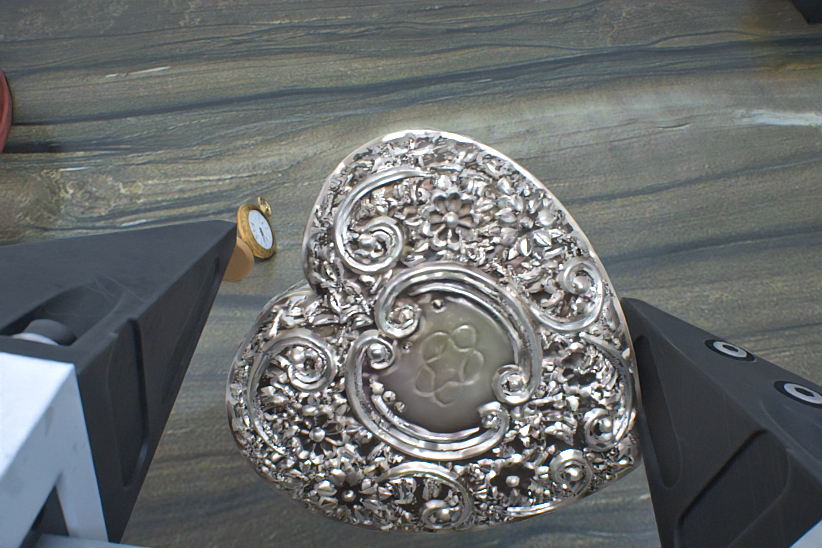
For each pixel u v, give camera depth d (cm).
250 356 10.8
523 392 10.5
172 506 27.9
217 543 27.1
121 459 8.0
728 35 45.0
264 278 34.1
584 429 10.6
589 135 39.8
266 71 42.7
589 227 36.0
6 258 8.2
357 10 46.2
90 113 40.5
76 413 6.1
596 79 42.5
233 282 33.9
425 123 40.2
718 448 8.8
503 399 10.4
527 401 10.6
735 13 46.3
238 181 37.6
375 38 44.5
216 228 11.4
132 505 8.6
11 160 38.4
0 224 35.8
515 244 10.4
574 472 10.8
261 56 43.5
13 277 7.7
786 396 9.2
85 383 6.1
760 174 38.2
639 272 34.4
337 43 44.2
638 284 34.0
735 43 44.5
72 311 7.6
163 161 38.4
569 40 44.6
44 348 6.2
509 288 10.4
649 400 11.1
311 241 10.7
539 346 10.4
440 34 44.8
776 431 7.9
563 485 11.0
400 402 10.6
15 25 45.0
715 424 8.9
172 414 30.1
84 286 7.9
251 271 34.3
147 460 8.9
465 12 46.1
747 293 33.8
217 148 39.0
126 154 38.7
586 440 10.6
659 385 10.8
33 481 5.4
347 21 45.5
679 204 36.9
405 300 10.4
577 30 45.1
